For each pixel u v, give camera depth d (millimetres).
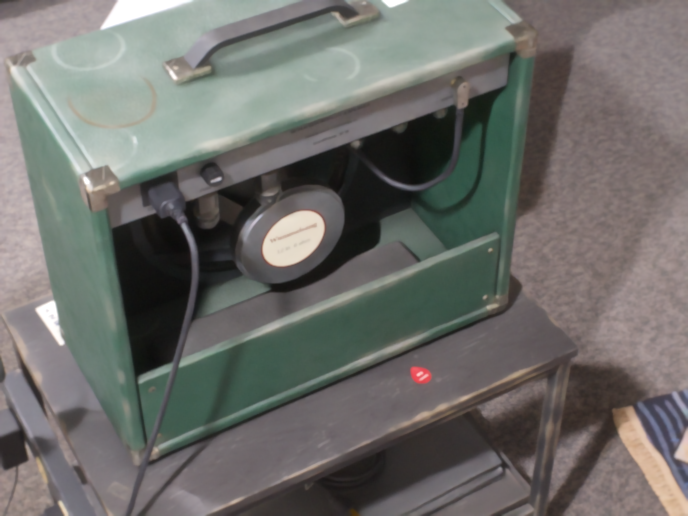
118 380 1558
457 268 1736
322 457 1687
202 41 1472
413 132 1856
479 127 1693
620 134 2825
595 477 2231
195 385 1625
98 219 1384
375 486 2019
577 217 2654
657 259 2575
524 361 1794
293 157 1497
